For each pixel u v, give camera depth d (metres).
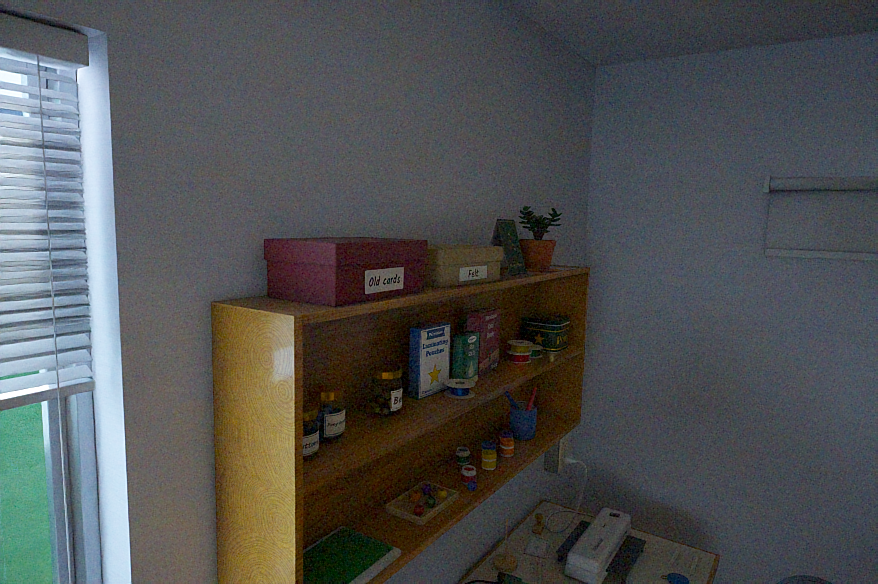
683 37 1.888
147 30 0.789
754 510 2.099
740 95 2.002
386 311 1.246
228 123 0.908
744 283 2.049
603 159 2.287
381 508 1.267
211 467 0.942
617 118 2.242
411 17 1.269
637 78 2.187
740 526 2.130
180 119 0.841
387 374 1.131
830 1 1.556
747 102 1.992
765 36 1.855
